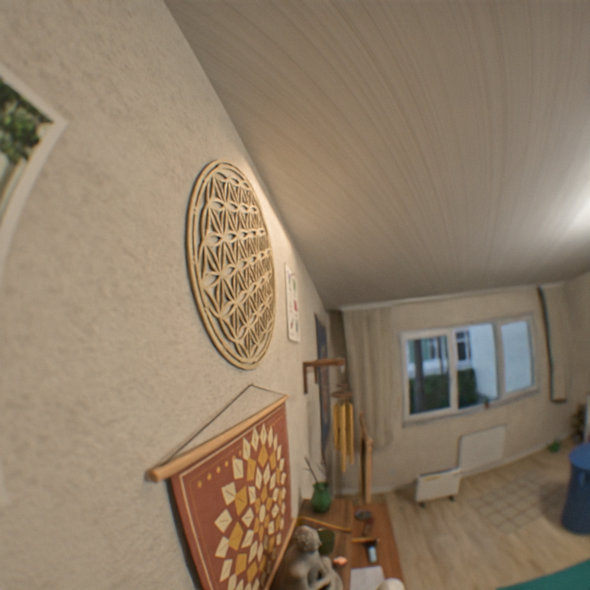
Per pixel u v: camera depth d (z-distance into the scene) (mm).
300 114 504
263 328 623
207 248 386
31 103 75
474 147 534
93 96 136
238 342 465
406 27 242
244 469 386
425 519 1623
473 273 1809
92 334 166
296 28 275
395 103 447
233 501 319
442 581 750
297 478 821
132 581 98
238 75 378
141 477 178
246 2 211
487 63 257
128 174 210
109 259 192
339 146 617
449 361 2698
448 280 2008
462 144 536
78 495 104
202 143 374
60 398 122
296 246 1289
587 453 706
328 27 270
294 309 1073
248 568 287
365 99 448
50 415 108
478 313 2675
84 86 121
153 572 126
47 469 88
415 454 2471
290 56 341
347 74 382
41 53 60
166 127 268
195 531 206
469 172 652
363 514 1177
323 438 1713
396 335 2894
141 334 230
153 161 251
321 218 1023
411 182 759
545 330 2309
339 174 743
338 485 2588
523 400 2208
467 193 773
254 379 541
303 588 282
